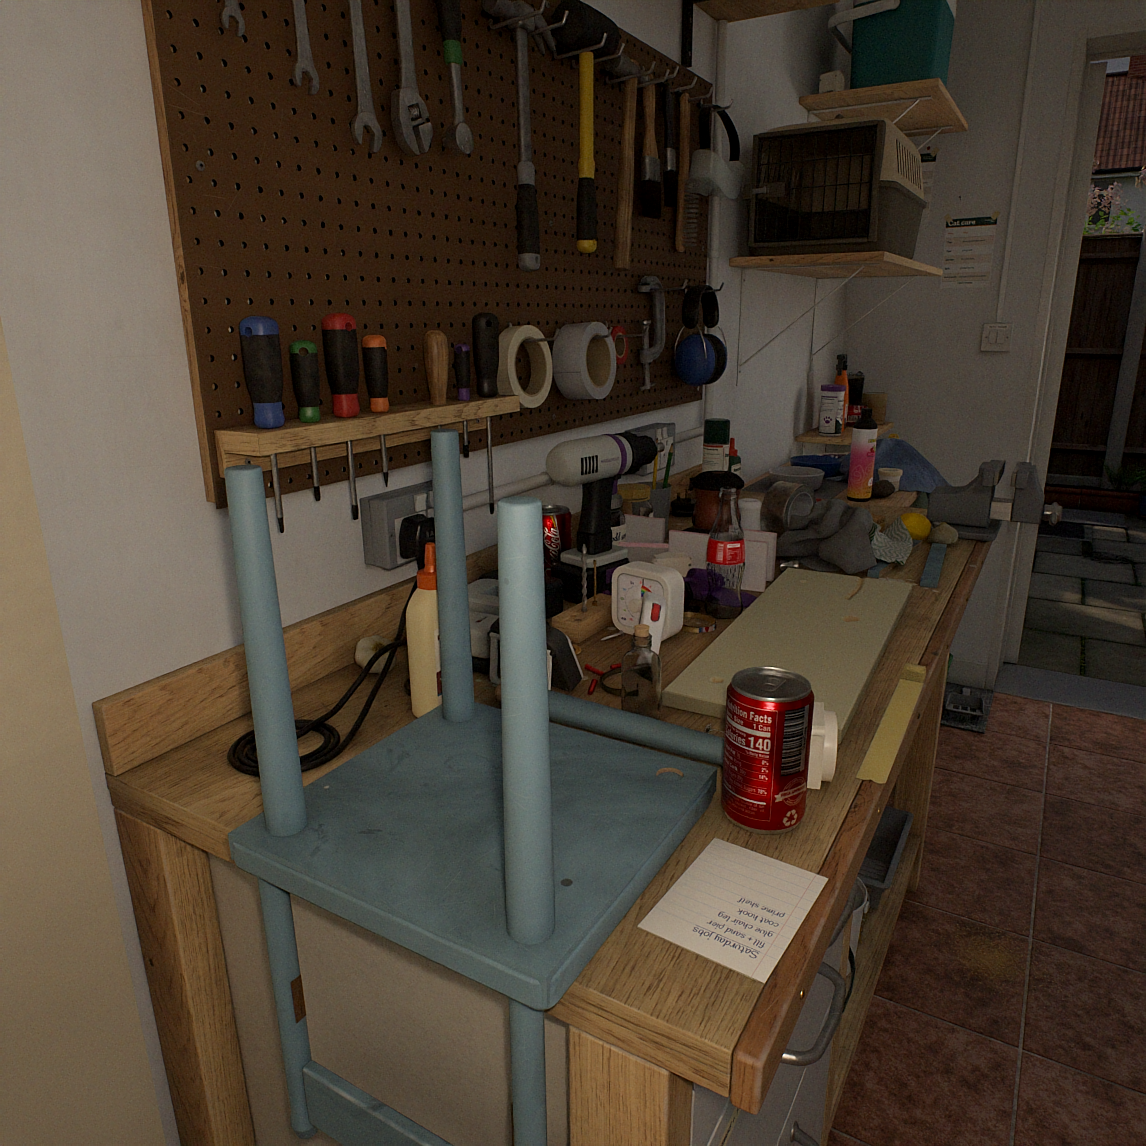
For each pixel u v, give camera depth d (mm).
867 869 1685
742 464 2164
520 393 1140
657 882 602
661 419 1696
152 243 730
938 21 2038
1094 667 3115
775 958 528
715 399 1937
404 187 949
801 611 1099
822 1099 1076
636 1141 519
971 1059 1475
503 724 472
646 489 1419
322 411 891
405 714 863
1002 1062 1468
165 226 738
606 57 1169
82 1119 721
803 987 528
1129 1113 1368
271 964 641
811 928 555
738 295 1972
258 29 760
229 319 778
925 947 1741
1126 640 3368
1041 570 4301
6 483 600
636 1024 494
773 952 533
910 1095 1408
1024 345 2622
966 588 1243
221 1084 834
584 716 814
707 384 1848
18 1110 670
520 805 478
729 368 1987
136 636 769
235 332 785
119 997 737
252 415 815
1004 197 2549
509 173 1111
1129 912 1833
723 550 1096
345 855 591
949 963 1697
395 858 587
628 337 1468
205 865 781
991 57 2476
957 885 1930
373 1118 631
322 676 952
